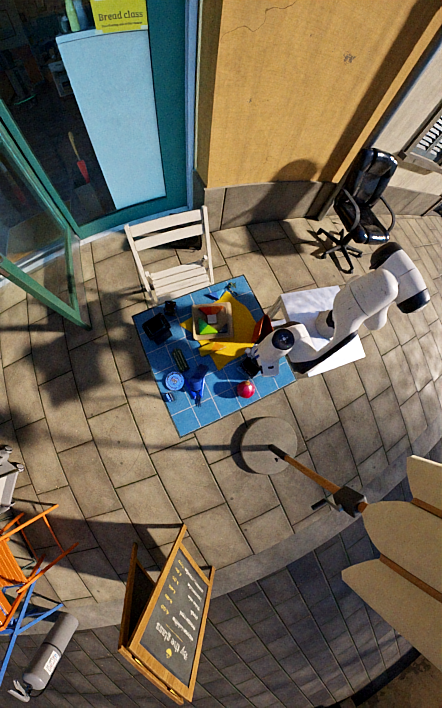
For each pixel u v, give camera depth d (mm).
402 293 452
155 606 653
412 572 218
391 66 557
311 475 865
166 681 373
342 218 1596
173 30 457
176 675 424
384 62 540
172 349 899
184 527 1317
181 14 388
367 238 1540
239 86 675
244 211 1748
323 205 1955
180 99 873
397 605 197
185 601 824
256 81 662
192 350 912
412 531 259
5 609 429
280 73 631
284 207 1860
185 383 880
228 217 1758
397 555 255
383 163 1163
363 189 1436
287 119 938
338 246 1981
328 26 385
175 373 869
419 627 145
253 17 349
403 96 696
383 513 338
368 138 1101
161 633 557
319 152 1270
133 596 745
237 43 456
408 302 447
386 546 285
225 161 1175
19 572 673
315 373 1050
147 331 808
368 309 476
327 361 1074
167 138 1131
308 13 333
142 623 529
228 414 886
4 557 673
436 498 286
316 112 905
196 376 855
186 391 874
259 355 724
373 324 751
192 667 504
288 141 1121
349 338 544
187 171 1466
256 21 367
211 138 964
